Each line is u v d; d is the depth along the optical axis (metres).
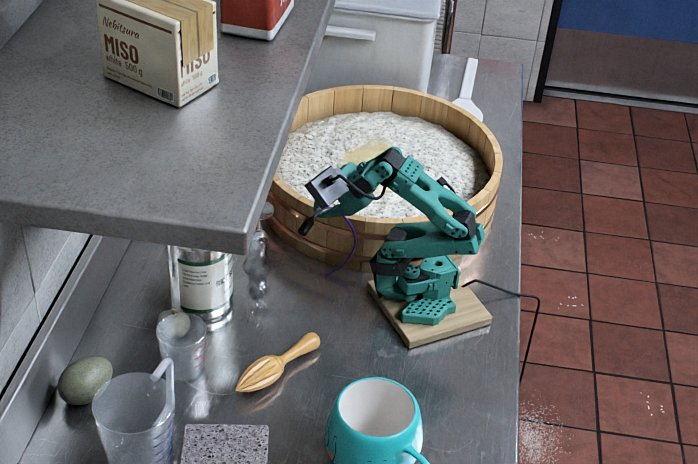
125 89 1.030
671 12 3.569
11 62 1.059
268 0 1.095
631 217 3.209
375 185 1.366
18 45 1.088
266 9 1.102
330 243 1.582
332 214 1.458
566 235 3.115
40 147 0.940
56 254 1.367
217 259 1.422
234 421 1.343
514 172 1.846
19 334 1.277
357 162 1.727
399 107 1.872
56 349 1.349
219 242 0.871
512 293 1.571
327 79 1.913
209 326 1.483
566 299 2.878
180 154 0.944
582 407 2.555
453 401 1.394
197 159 0.939
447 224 1.359
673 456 2.446
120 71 1.027
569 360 2.686
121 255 1.583
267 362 1.380
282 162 1.720
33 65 1.057
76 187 0.894
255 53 1.106
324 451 1.312
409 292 1.479
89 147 0.944
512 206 1.762
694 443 2.484
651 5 3.564
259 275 1.579
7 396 1.227
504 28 3.573
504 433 1.354
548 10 3.507
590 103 3.758
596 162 3.447
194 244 0.876
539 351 2.706
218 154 0.948
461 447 1.331
